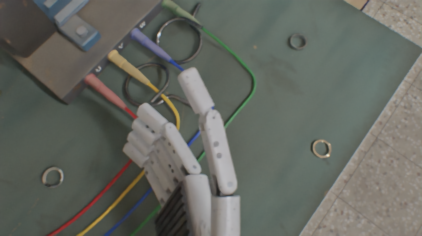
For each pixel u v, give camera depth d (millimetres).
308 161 340
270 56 380
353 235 1093
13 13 259
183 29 394
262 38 388
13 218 328
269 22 394
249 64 377
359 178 1153
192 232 217
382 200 1127
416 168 1160
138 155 311
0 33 260
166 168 277
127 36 368
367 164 1168
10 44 273
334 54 379
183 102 361
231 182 194
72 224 325
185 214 224
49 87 345
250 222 322
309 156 341
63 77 348
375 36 385
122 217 326
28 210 330
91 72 354
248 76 372
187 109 361
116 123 357
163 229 261
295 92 365
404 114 1225
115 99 345
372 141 1194
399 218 1107
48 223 325
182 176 266
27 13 268
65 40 363
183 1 407
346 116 354
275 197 329
